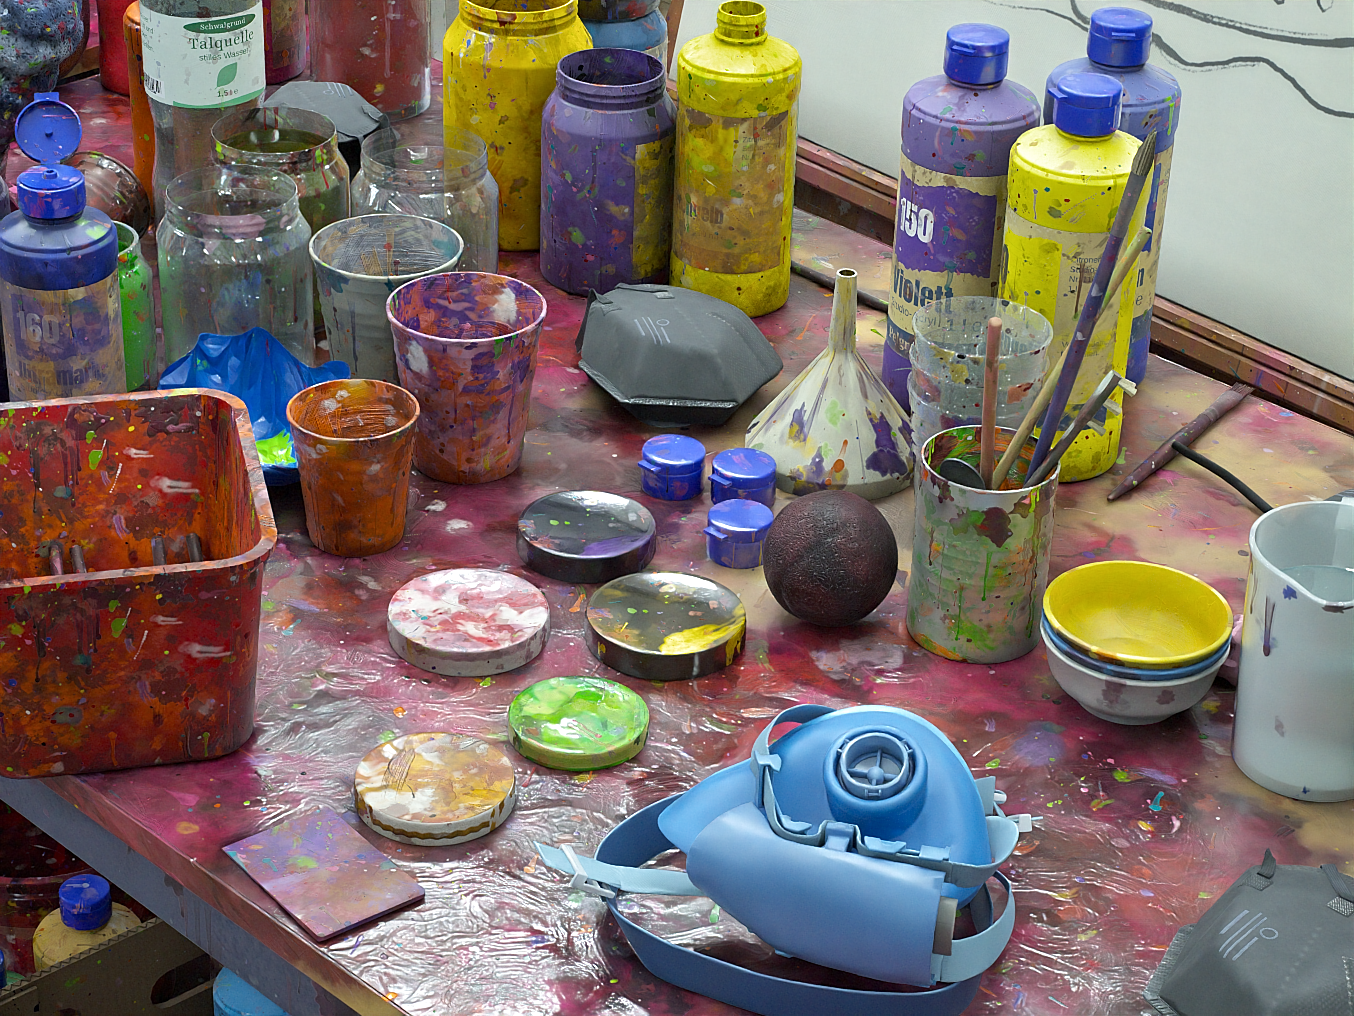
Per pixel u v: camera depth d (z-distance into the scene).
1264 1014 1.223
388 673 1.516
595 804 1.419
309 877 1.355
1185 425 1.776
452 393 1.657
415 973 1.301
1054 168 1.629
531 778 1.437
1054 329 1.672
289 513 1.660
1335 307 1.910
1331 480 1.738
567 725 1.461
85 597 1.362
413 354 1.653
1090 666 1.467
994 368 1.419
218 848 1.377
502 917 1.338
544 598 1.557
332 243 1.770
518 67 1.915
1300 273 1.927
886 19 2.169
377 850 1.376
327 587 1.590
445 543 1.636
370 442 1.572
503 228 1.975
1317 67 1.900
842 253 2.002
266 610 1.567
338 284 1.716
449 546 1.633
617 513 1.640
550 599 1.587
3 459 1.508
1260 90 1.935
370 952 1.313
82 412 1.507
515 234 1.976
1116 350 1.691
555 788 1.430
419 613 1.540
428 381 1.658
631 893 1.358
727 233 1.871
